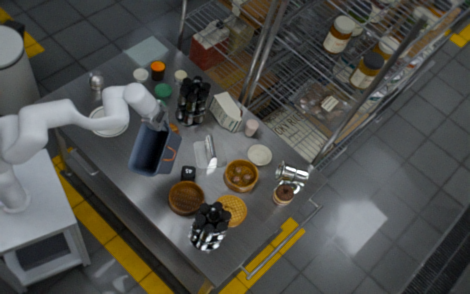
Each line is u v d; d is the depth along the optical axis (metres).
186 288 2.475
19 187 1.866
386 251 2.985
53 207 2.003
